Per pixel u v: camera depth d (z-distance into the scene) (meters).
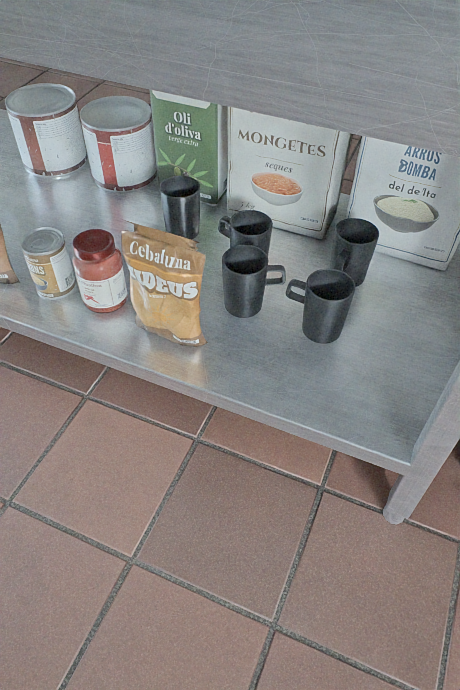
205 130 1.080
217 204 1.209
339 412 0.854
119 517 0.943
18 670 0.791
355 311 1.000
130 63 0.524
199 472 1.003
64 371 1.151
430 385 0.891
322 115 0.484
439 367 0.917
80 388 1.122
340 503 0.967
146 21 0.488
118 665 0.797
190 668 0.796
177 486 0.984
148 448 1.033
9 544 0.910
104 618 0.839
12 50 0.568
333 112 0.478
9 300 1.004
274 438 1.052
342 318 0.901
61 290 0.998
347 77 0.453
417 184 0.967
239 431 1.061
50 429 1.057
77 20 0.515
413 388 0.887
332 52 0.444
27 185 1.249
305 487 0.986
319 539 0.924
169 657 0.805
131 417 1.078
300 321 0.981
